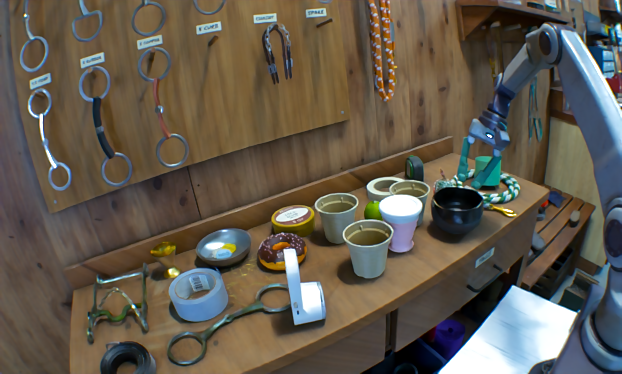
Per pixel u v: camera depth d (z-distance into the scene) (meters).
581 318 0.341
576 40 0.354
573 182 1.583
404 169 1.097
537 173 1.704
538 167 1.691
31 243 0.630
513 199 0.848
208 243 0.816
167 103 0.710
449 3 1.026
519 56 0.529
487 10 0.942
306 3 0.786
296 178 0.951
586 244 1.560
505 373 0.507
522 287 1.134
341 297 0.631
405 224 0.687
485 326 0.630
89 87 0.606
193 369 0.495
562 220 1.387
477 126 0.669
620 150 0.275
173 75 0.696
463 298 0.768
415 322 0.689
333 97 0.907
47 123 0.575
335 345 0.584
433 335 1.236
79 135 0.625
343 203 0.824
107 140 0.664
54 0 0.489
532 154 1.606
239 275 0.725
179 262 0.787
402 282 0.644
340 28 0.851
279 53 0.799
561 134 1.583
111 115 0.652
